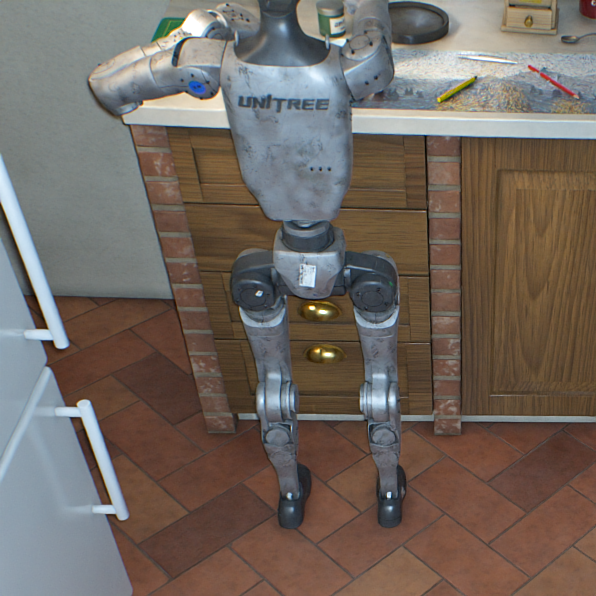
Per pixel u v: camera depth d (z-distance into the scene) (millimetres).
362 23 1761
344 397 2586
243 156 1788
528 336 2467
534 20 2326
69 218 2897
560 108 2100
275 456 2334
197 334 2459
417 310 2403
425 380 2554
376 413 2234
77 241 2948
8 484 1655
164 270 3020
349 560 2399
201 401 2607
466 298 2383
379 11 1784
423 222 2239
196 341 2472
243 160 1795
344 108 1742
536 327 2449
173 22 2296
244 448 2651
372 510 2514
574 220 2247
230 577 2351
